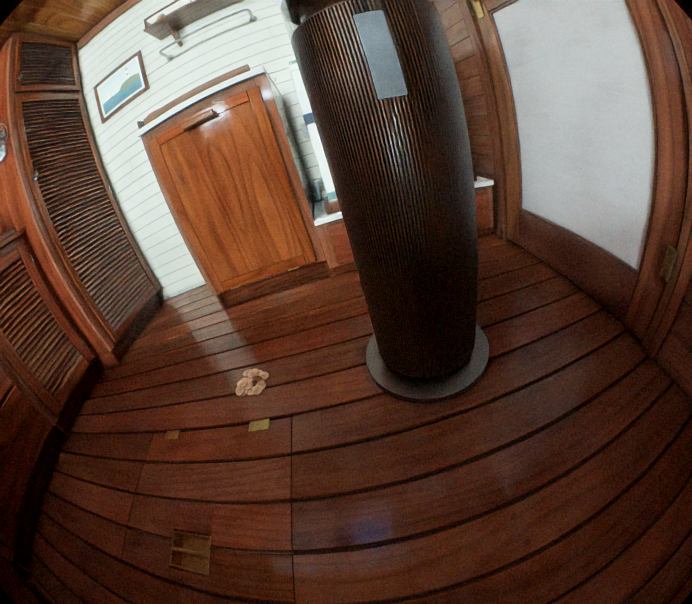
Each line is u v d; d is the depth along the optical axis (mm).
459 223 355
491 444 410
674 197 217
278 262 1013
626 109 244
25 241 555
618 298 478
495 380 520
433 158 295
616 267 465
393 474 422
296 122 1102
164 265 1413
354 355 710
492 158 888
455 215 345
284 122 827
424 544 300
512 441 399
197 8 555
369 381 624
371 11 179
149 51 687
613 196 410
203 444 563
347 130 295
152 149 685
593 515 216
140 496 433
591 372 431
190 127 678
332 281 1089
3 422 298
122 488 449
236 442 555
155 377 850
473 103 824
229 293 1134
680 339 265
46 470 440
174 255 1390
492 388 507
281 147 793
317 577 282
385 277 423
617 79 215
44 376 593
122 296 1098
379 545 321
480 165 998
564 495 272
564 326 564
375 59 221
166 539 349
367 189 338
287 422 579
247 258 988
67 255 740
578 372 447
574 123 430
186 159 742
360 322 820
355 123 286
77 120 685
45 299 668
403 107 256
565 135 485
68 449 572
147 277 1337
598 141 381
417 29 197
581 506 239
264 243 964
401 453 454
